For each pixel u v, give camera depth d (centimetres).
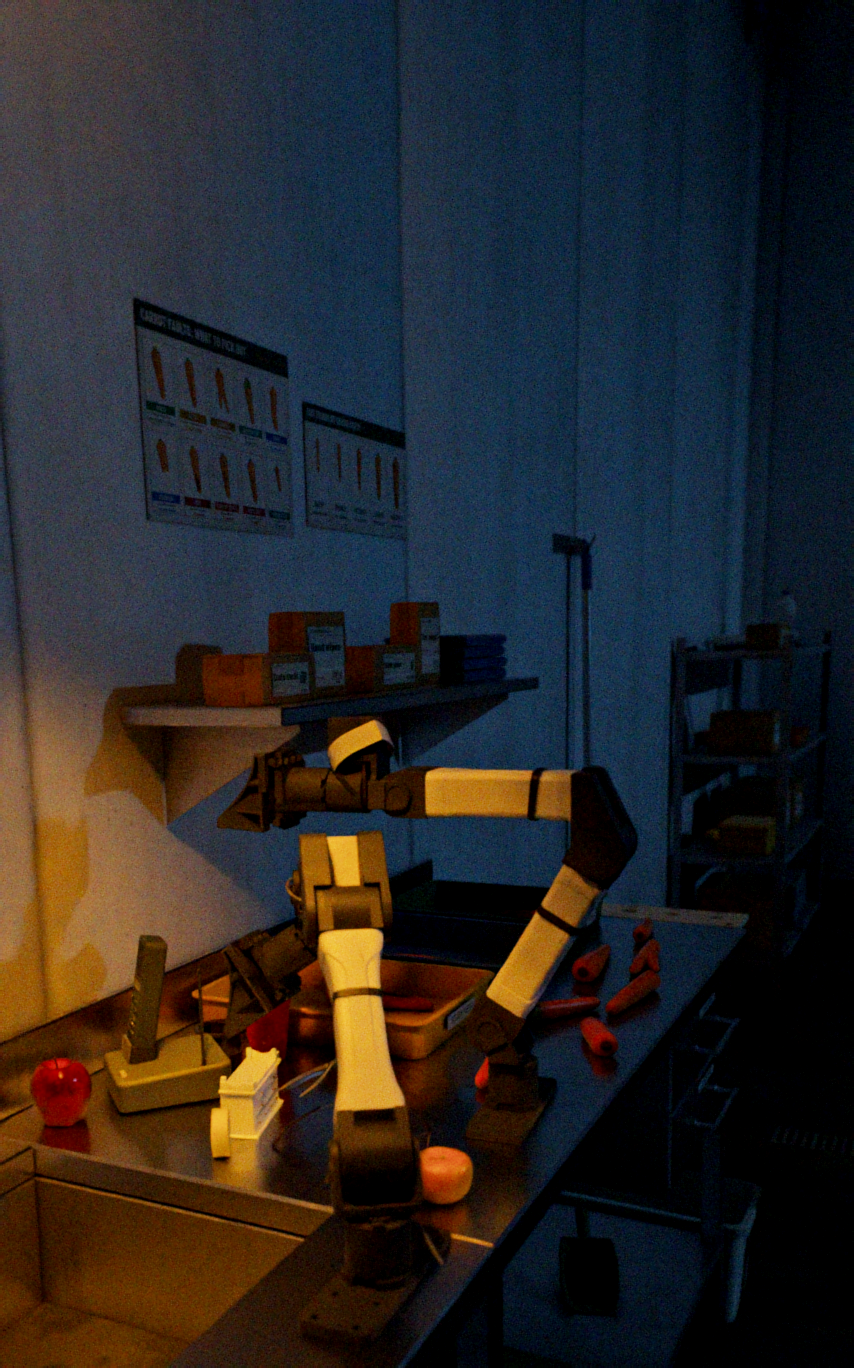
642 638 429.0
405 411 249.2
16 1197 143.6
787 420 569.2
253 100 194.6
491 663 237.3
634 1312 224.7
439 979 196.3
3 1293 142.8
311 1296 110.5
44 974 161.7
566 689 355.4
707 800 537.0
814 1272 280.4
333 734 149.3
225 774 176.4
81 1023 165.7
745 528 585.0
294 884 149.9
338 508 225.8
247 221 194.7
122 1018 173.7
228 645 196.1
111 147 165.3
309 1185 132.5
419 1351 102.9
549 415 327.6
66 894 164.6
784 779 457.1
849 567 567.1
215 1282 136.0
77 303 160.6
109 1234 142.4
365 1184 109.9
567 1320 222.6
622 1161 198.3
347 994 118.6
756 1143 349.5
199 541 187.5
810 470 568.1
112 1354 137.4
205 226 184.9
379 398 238.6
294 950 154.5
